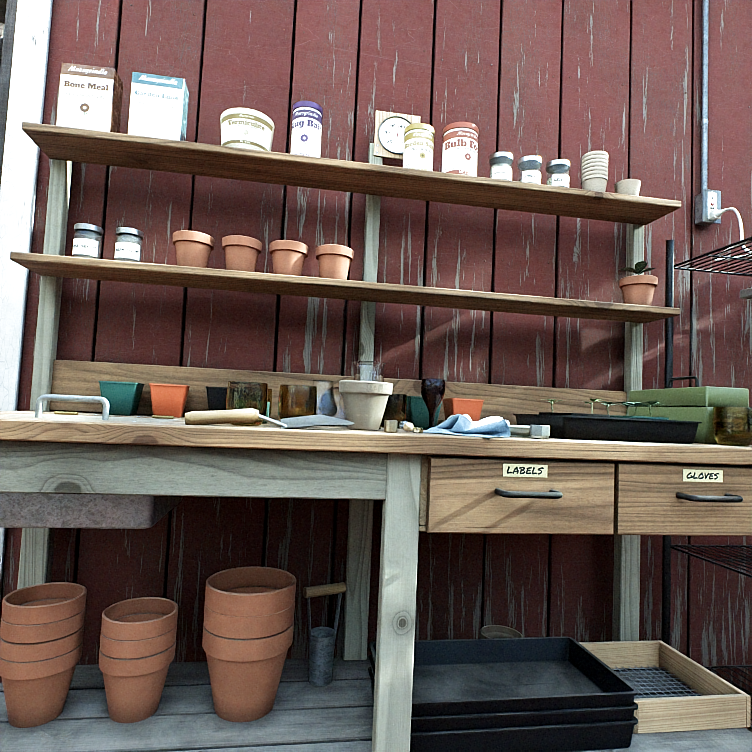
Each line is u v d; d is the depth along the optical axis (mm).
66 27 1521
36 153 1473
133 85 1369
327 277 1425
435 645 1324
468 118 1707
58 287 1433
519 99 1739
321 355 1589
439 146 1685
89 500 973
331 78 1639
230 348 1546
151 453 924
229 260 1387
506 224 1708
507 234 1706
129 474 917
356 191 1549
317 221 1608
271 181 1507
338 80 1642
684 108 1838
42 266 1310
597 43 1796
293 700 1245
